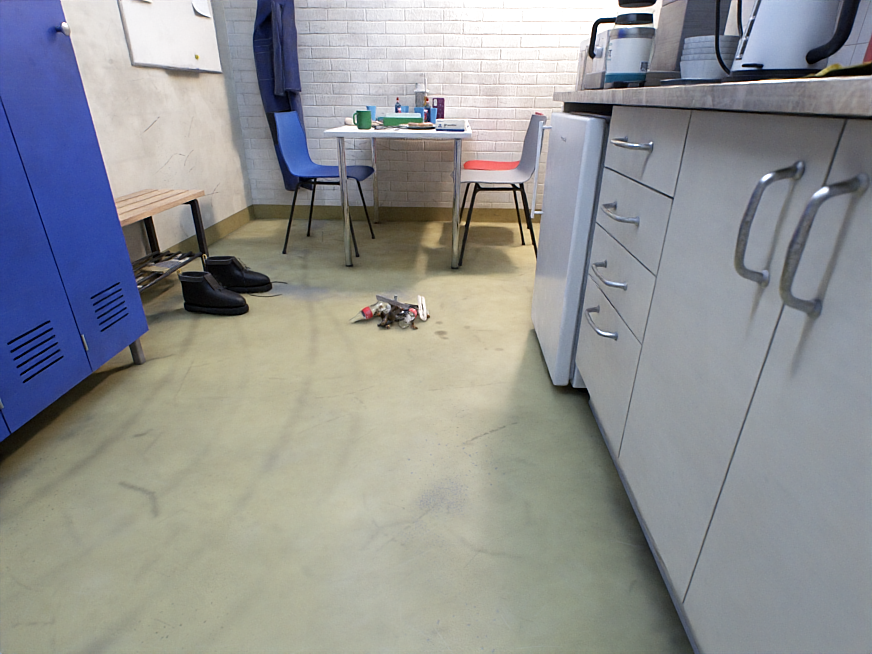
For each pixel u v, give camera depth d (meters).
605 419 1.198
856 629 0.452
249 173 3.761
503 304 2.315
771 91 0.533
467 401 1.575
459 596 0.960
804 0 0.851
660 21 1.580
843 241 0.479
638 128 1.029
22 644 0.870
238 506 1.166
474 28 3.289
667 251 0.874
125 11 2.319
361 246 3.190
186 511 1.151
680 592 0.793
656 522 0.891
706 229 0.740
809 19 0.857
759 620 0.592
